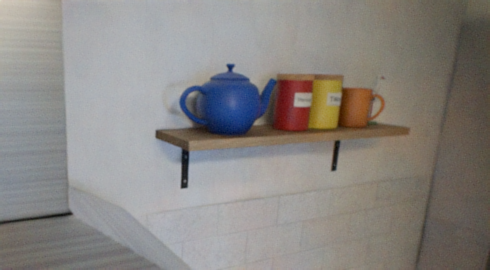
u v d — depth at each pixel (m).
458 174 1.380
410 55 1.255
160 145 0.967
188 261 1.076
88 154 0.898
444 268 1.442
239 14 0.972
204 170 1.037
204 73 0.970
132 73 0.895
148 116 0.936
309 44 1.081
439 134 1.412
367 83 1.206
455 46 1.335
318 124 1.018
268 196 1.149
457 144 1.374
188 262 1.077
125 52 0.878
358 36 1.147
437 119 1.388
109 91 0.883
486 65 1.278
